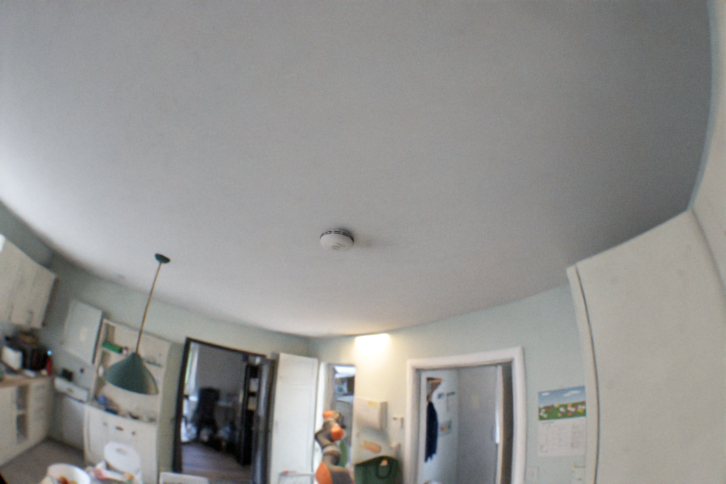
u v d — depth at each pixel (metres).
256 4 0.240
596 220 0.644
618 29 0.184
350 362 2.672
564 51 0.258
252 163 0.530
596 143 0.396
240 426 2.922
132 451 0.901
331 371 3.181
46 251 1.423
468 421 2.649
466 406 2.785
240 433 2.862
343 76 0.356
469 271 1.027
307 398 2.885
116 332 1.962
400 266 0.997
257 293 1.498
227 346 2.912
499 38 0.272
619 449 0.147
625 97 0.281
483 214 0.666
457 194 0.601
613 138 0.371
